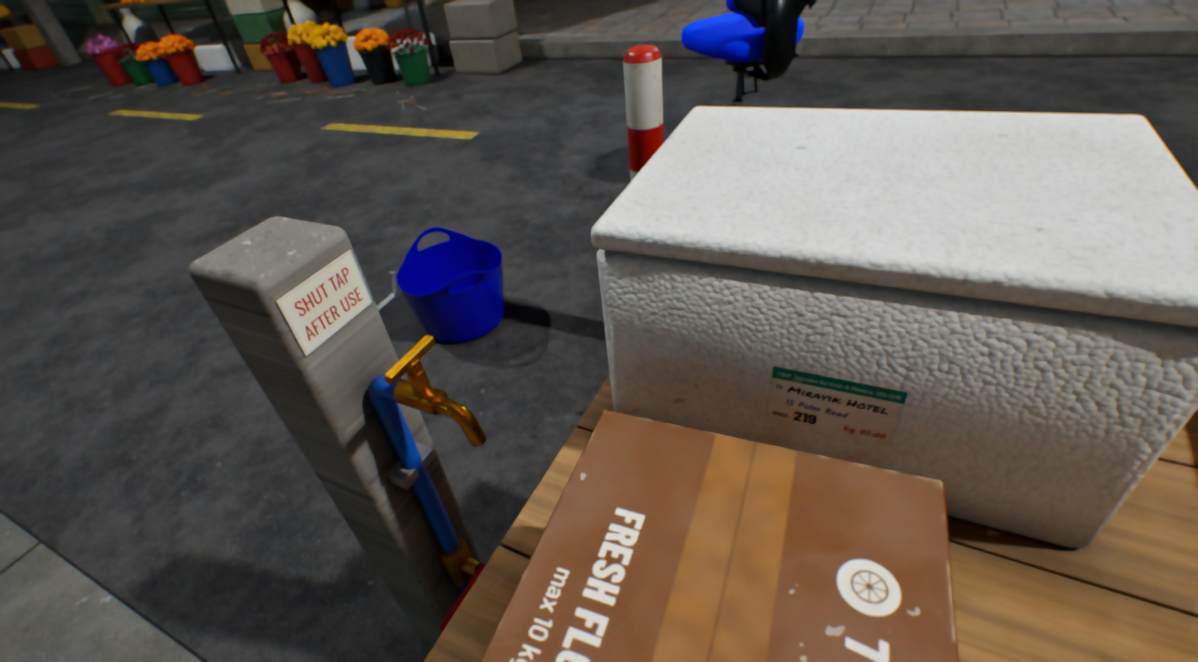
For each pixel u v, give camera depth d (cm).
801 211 40.6
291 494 156.2
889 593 26.5
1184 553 40.7
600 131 349.3
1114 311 30.9
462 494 149.2
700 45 225.7
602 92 411.9
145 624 131.4
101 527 155.3
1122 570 40.3
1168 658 35.9
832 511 30.1
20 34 814.0
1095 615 38.2
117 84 660.0
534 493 51.5
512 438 162.3
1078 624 37.9
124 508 159.5
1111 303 30.7
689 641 25.9
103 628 131.9
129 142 462.8
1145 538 41.8
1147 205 35.9
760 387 44.8
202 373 204.6
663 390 49.8
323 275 58.8
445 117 410.9
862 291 36.8
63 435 187.3
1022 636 37.8
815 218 39.6
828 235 37.7
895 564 27.6
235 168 378.9
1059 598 39.3
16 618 136.7
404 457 72.5
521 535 48.3
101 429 187.3
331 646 122.2
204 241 293.6
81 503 163.0
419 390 60.9
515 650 26.5
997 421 37.8
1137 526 42.6
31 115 593.4
